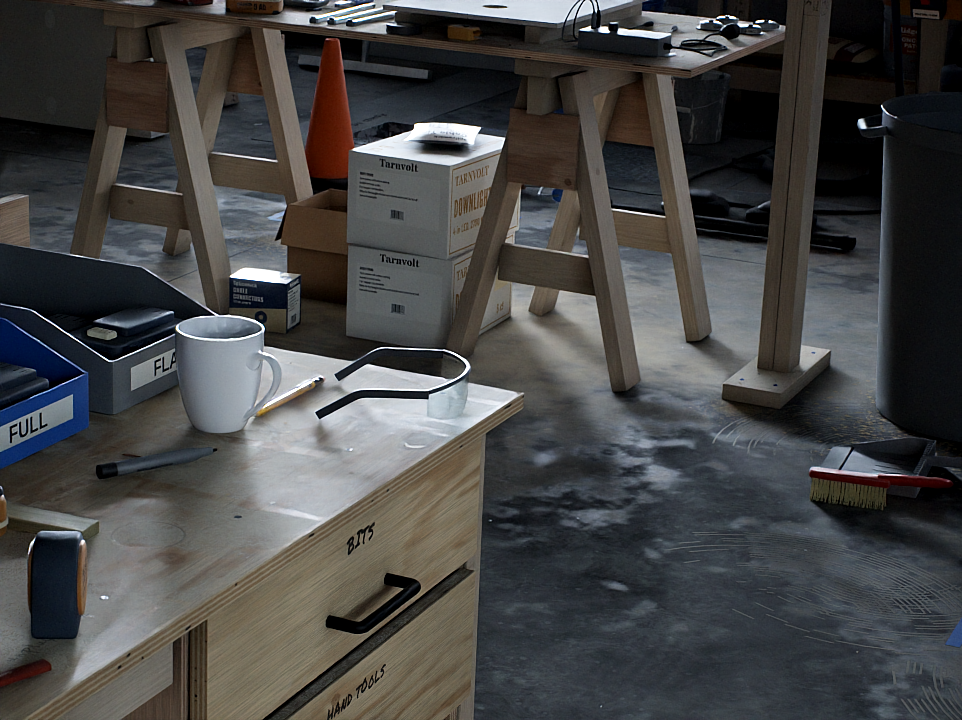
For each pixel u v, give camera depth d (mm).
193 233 5402
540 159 4933
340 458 2166
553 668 3586
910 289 4736
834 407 4974
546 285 5100
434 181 5156
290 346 5255
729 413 4901
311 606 2033
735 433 4770
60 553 1729
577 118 4868
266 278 5356
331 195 5810
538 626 3744
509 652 3639
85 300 2492
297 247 5640
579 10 5068
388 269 5263
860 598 3920
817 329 5586
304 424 2260
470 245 5290
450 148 5315
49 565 1722
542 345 5350
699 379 5136
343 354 5210
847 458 4628
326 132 6895
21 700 1631
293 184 5806
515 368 5159
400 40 4915
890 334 4830
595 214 4921
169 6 5199
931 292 4692
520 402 2387
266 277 5365
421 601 2299
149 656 1752
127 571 1872
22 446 2117
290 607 1994
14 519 1947
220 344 2173
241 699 1937
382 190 5230
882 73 8124
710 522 4249
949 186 4596
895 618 3841
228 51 5839
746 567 4037
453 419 2295
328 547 2046
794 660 3656
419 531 2230
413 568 2232
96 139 5448
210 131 5928
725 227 6530
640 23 5252
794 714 3462
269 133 7686
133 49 5275
